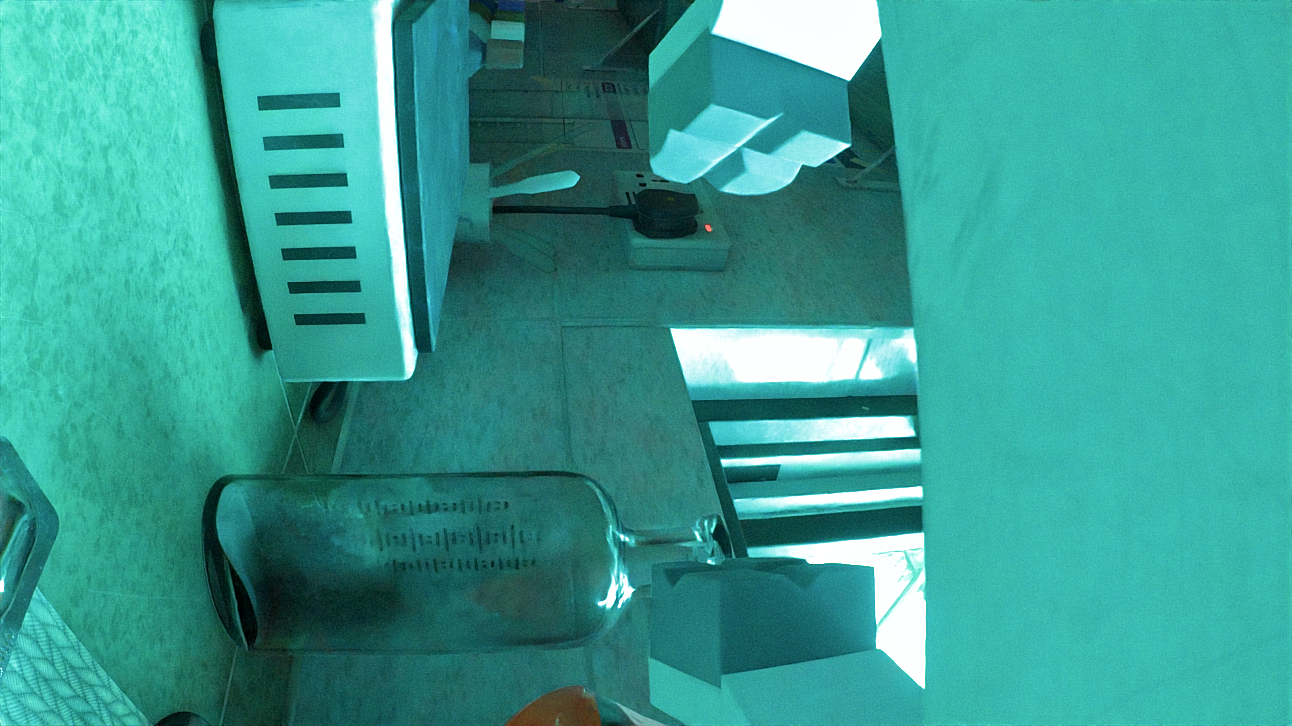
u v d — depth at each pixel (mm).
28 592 111
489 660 311
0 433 111
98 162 145
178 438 195
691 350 555
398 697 290
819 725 53
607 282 576
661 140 76
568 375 478
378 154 222
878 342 581
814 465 631
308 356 264
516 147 787
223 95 200
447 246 333
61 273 133
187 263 201
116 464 158
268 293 245
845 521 507
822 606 63
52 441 129
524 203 674
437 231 292
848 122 74
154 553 175
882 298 607
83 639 134
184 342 200
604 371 486
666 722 297
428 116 251
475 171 505
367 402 435
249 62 195
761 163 80
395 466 397
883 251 680
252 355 261
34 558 114
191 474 203
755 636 60
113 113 150
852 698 57
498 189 694
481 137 803
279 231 231
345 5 191
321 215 231
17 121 111
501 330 510
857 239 693
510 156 764
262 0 185
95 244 147
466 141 428
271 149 213
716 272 607
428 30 237
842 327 566
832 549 499
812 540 490
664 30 1010
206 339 217
